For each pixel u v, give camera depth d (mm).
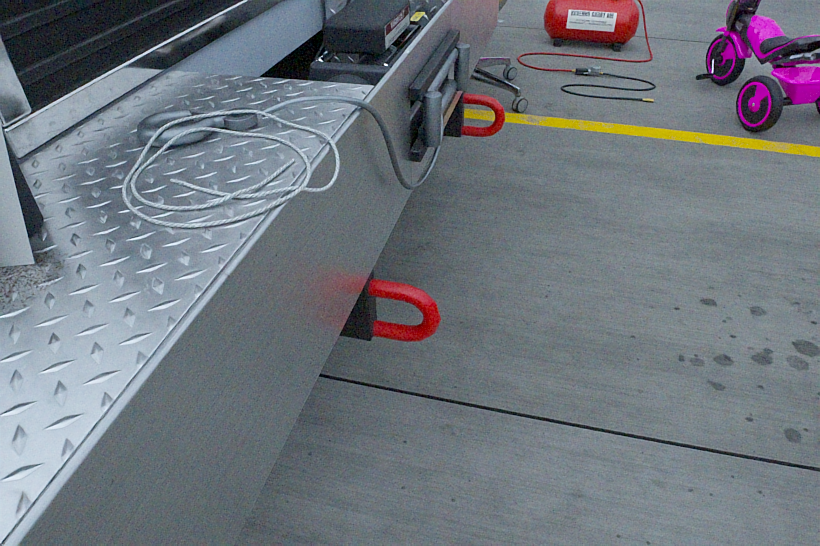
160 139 636
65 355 398
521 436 1233
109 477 357
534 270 1678
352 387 1345
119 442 363
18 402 365
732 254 1727
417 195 2012
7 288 456
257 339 536
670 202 1961
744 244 1767
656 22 3693
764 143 2313
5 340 410
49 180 596
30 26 621
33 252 495
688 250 1745
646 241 1784
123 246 500
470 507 1107
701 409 1279
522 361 1402
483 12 1578
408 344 1452
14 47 613
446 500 1119
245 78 819
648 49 3176
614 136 2364
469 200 1983
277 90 780
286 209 555
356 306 915
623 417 1267
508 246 1772
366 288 887
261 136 663
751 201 1964
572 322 1506
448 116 1301
